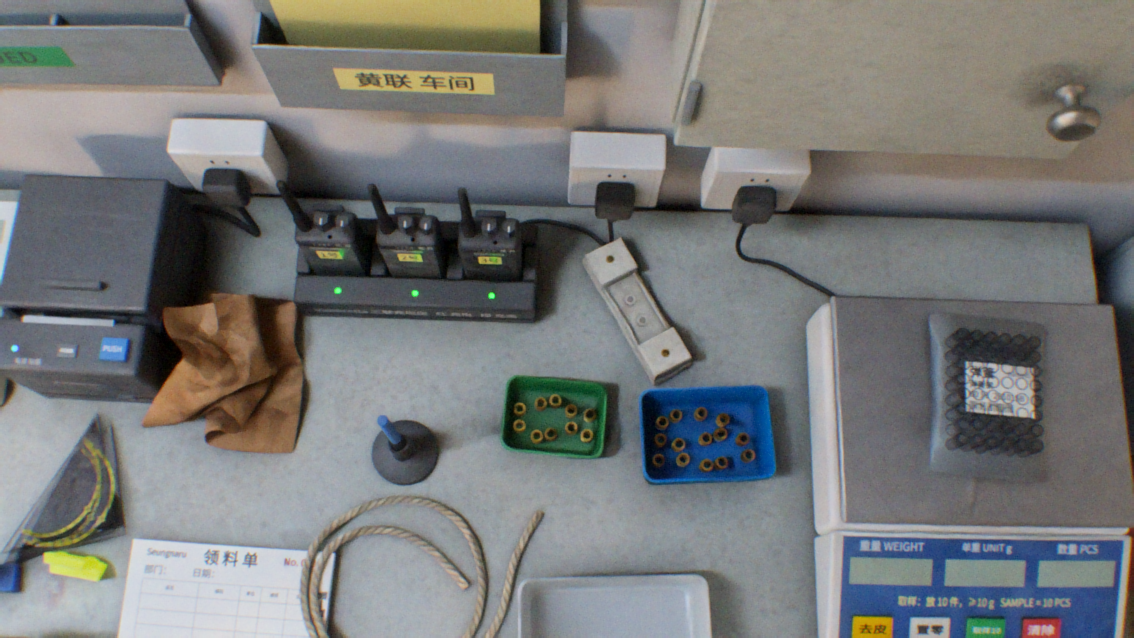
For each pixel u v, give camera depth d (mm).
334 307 997
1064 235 1074
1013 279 1059
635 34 779
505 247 926
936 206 1068
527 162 993
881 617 907
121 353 887
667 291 1048
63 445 992
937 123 715
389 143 963
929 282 1056
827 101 691
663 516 983
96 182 937
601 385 988
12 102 901
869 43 623
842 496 897
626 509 985
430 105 815
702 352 1031
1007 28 601
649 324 1025
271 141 933
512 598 959
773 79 666
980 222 1076
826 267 1059
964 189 1026
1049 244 1071
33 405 1002
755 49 633
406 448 942
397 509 981
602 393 994
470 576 964
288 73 775
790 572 971
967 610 910
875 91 677
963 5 582
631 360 1027
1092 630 912
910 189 1030
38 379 917
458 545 972
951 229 1073
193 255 1011
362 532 964
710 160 940
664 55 806
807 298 1049
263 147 909
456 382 1017
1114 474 905
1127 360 1126
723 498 989
